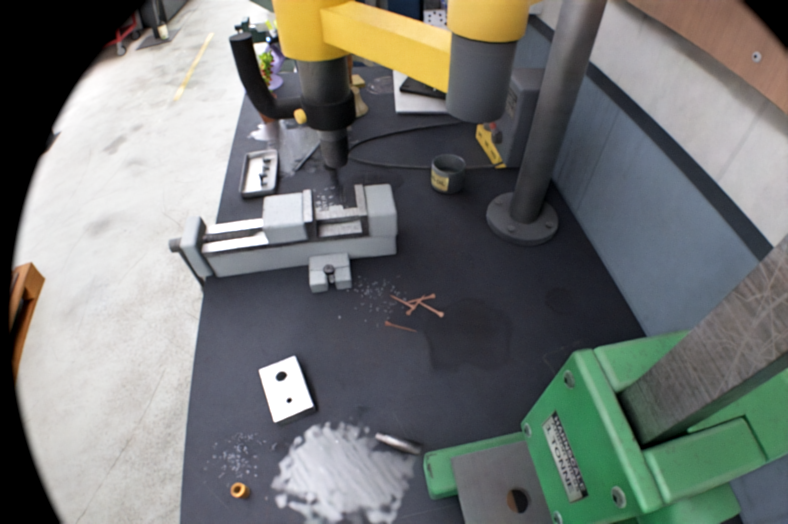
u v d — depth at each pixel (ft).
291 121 2.923
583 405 0.610
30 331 4.824
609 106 1.969
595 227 2.308
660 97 1.612
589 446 0.608
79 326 4.972
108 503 3.734
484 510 1.259
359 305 1.954
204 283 2.110
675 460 0.523
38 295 5.171
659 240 1.802
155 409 4.425
